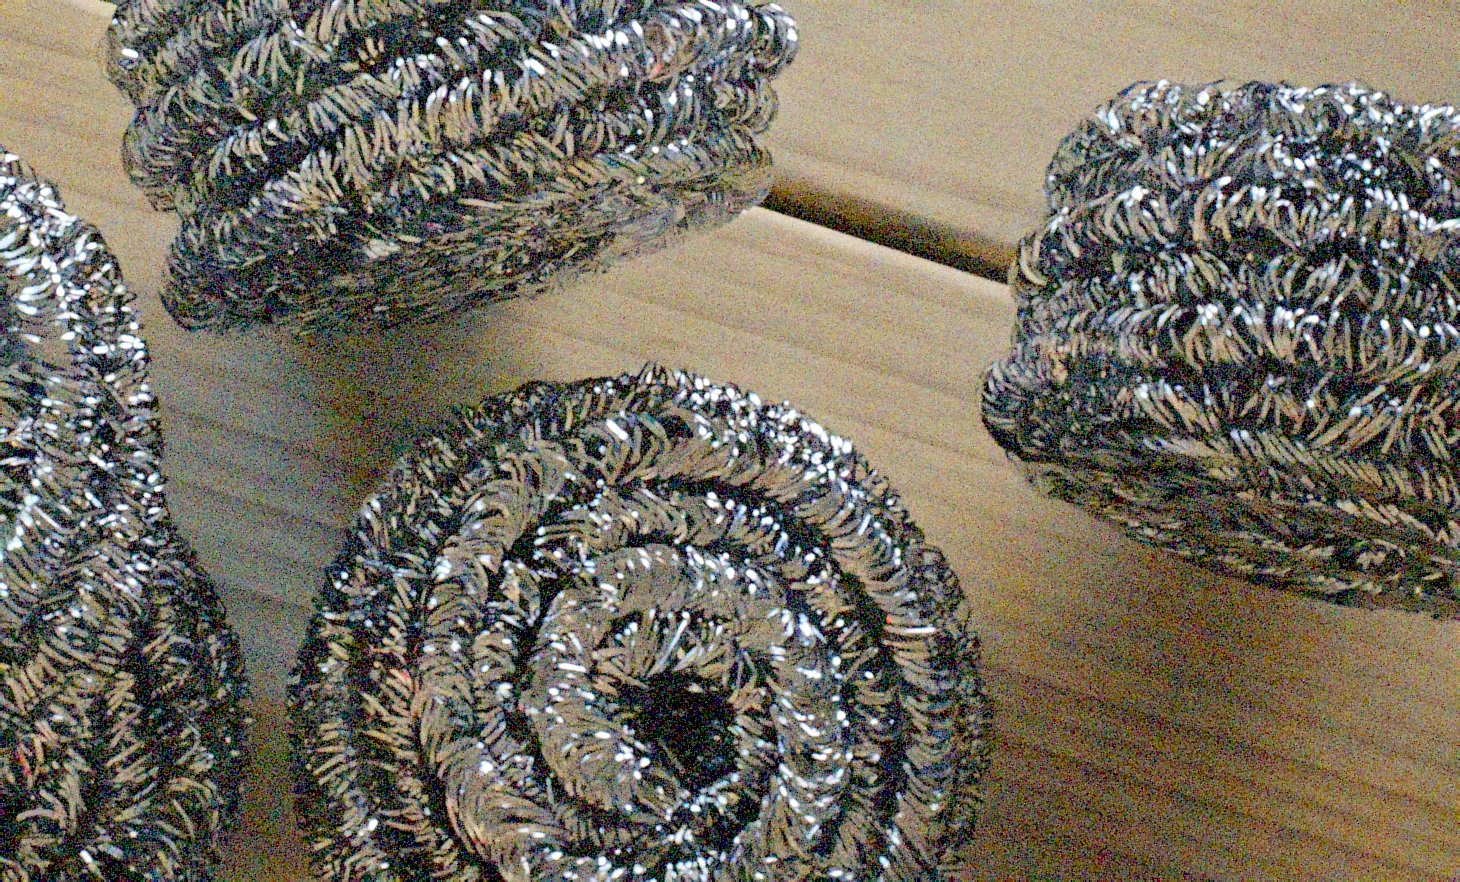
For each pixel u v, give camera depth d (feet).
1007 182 1.666
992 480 1.623
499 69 1.411
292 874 1.556
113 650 1.346
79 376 1.306
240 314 1.531
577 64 1.400
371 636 1.457
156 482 1.367
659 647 1.438
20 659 1.306
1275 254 1.441
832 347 1.638
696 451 1.453
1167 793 1.586
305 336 1.627
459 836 1.404
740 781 1.420
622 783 1.411
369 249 1.440
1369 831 1.585
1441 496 1.389
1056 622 1.606
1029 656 1.600
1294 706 1.600
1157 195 1.452
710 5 1.440
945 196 1.662
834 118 1.671
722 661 1.429
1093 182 1.508
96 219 1.639
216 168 1.443
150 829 1.438
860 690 1.437
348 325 1.535
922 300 1.647
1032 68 1.683
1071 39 1.688
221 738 1.467
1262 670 1.604
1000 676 1.597
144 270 1.633
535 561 1.445
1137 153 1.473
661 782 1.422
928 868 1.423
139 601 1.348
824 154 1.665
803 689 1.427
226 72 1.425
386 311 1.550
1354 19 1.698
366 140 1.404
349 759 1.430
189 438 1.611
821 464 1.461
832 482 1.454
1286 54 1.691
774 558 1.443
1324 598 1.555
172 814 1.445
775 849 1.408
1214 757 1.591
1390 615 1.614
